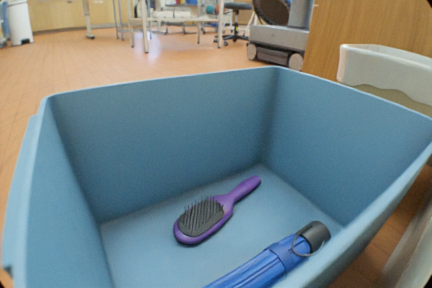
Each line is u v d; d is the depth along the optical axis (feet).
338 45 2.393
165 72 4.534
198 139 1.388
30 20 14.298
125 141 1.131
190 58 6.000
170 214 1.366
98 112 0.997
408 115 0.889
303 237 1.089
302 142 1.447
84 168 1.070
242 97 1.435
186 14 6.933
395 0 1.764
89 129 1.006
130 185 1.262
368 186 1.119
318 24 2.511
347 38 2.285
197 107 1.280
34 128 0.606
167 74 4.395
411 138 0.896
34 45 9.185
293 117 1.467
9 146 1.943
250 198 1.512
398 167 0.969
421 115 0.842
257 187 1.611
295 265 0.964
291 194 1.559
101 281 0.747
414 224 1.278
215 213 1.297
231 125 1.491
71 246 0.546
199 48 7.759
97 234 1.093
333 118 1.222
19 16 9.088
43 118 0.682
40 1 14.098
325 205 1.388
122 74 4.314
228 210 1.345
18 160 0.472
